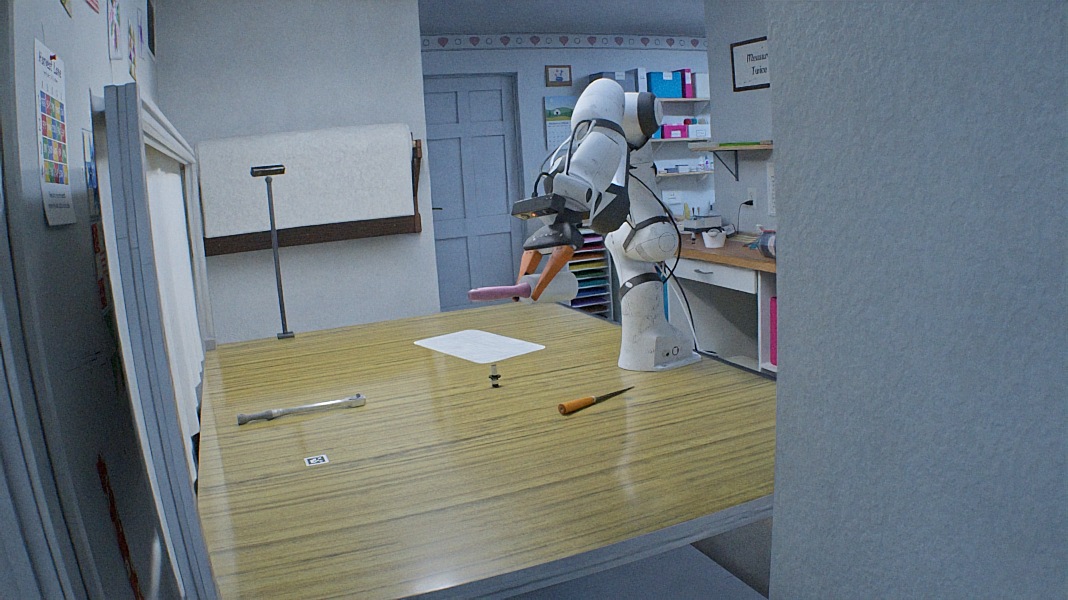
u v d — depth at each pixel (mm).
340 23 3281
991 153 580
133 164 777
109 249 849
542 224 6190
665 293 3877
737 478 1290
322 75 3288
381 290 3539
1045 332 551
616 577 2034
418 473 1406
